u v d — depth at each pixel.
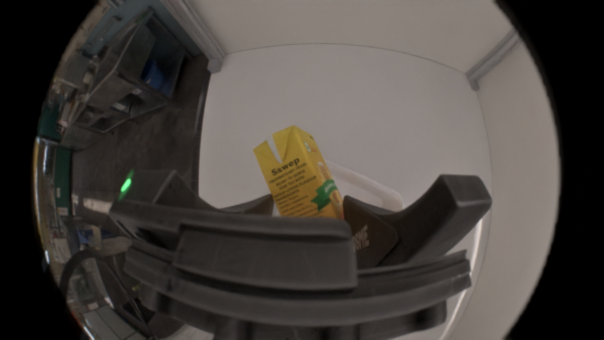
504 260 0.260
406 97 0.476
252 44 0.503
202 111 0.527
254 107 0.509
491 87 0.335
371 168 0.473
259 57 0.521
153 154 1.389
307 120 0.494
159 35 0.938
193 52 1.360
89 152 1.576
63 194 1.296
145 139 1.413
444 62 0.454
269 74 0.513
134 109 1.237
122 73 0.617
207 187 0.505
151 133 1.409
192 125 1.366
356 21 0.386
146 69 1.069
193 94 1.389
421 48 0.430
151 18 0.640
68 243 0.574
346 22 0.397
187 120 1.374
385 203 0.446
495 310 0.164
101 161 1.500
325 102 0.494
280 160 0.142
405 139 0.469
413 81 0.477
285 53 0.515
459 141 0.451
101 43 0.481
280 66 0.513
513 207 0.276
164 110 1.411
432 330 0.400
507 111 0.276
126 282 0.804
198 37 0.386
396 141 0.471
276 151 0.141
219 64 0.511
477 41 0.236
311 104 0.496
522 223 0.203
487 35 0.163
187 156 1.350
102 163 1.493
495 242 0.353
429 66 0.475
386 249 0.065
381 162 0.472
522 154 0.224
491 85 0.331
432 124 0.464
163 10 0.668
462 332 0.301
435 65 0.473
